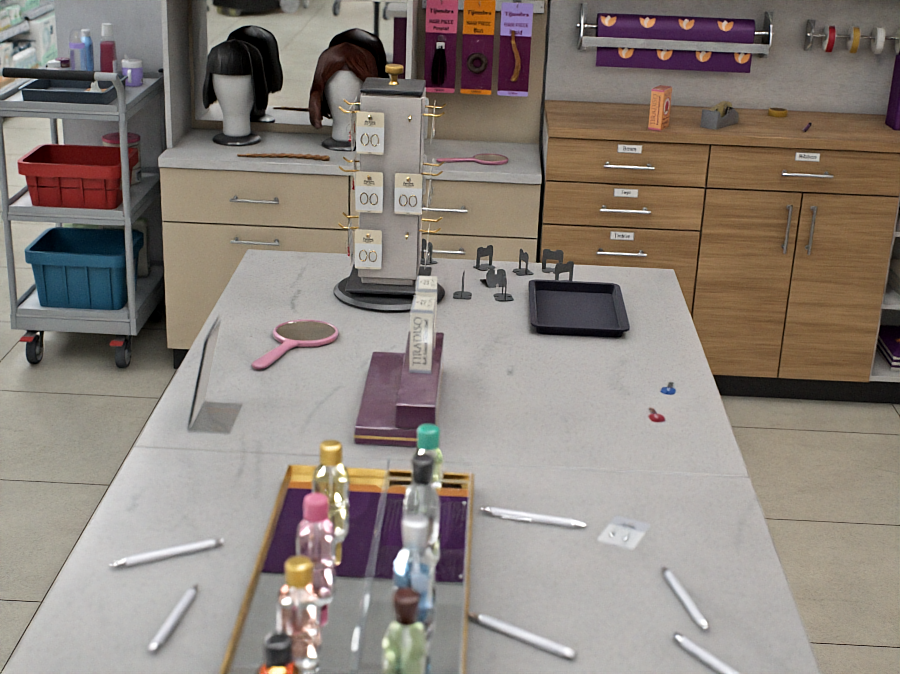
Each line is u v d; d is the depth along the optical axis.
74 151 4.585
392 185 2.498
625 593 1.657
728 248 4.286
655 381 2.278
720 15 4.422
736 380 4.523
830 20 4.414
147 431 2.029
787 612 1.631
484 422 2.102
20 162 4.352
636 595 1.654
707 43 4.322
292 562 1.503
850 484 3.971
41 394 4.353
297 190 4.271
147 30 4.714
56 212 4.353
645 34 4.333
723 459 2.012
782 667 1.525
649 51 4.352
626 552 1.749
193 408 2.047
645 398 2.211
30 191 4.407
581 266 2.837
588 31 4.457
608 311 2.581
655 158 4.189
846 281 4.310
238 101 4.365
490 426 2.089
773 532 3.688
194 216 4.315
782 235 4.263
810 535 3.680
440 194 4.258
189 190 4.285
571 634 1.571
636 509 1.858
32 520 3.602
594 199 4.244
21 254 5.650
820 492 3.917
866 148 4.142
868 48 4.442
